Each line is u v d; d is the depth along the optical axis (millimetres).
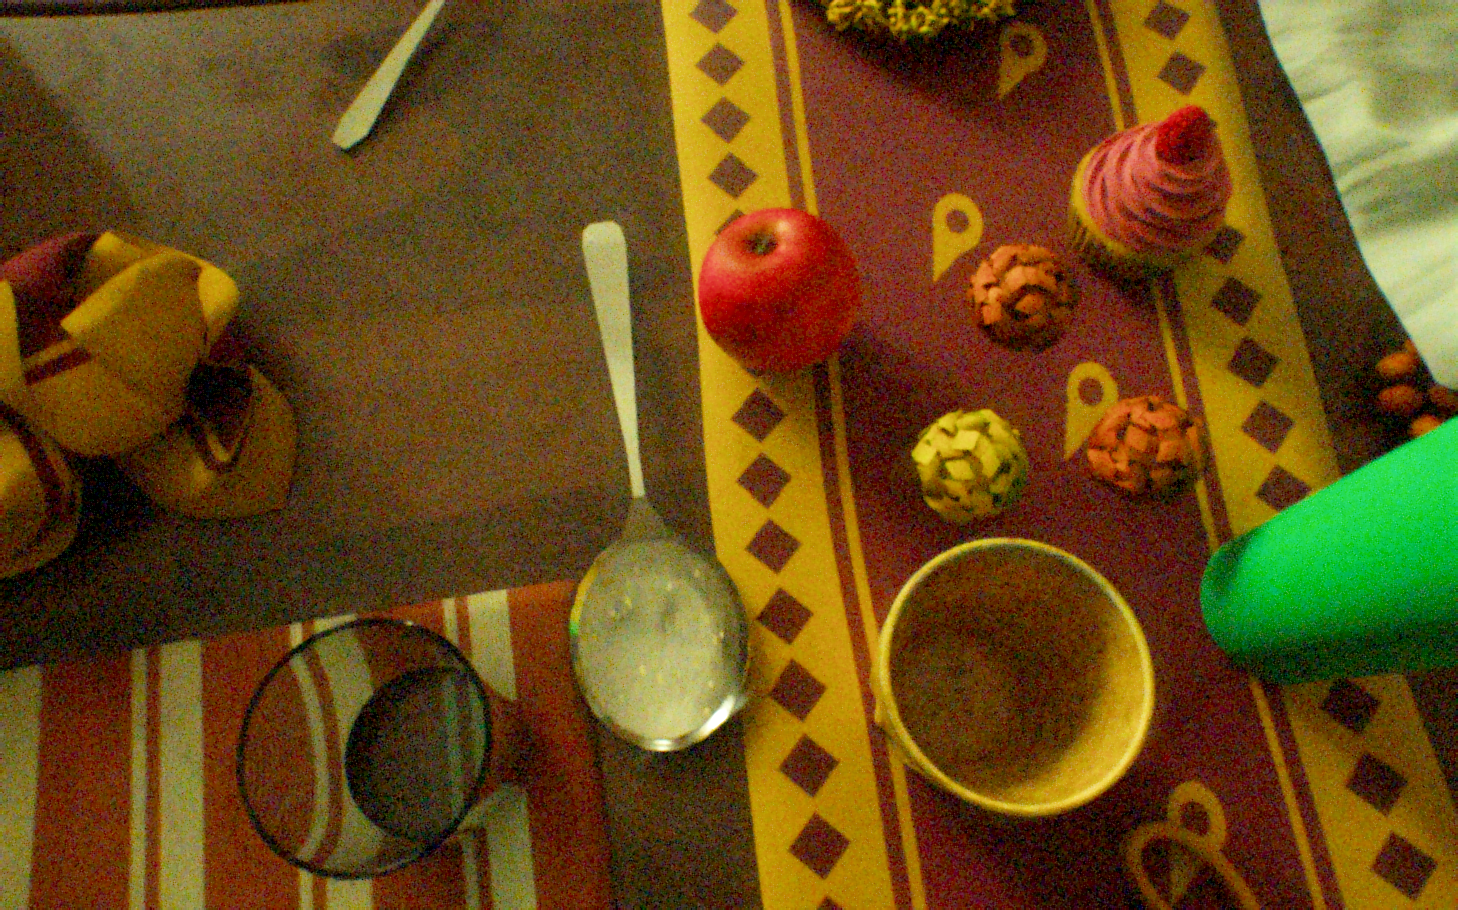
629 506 460
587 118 514
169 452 454
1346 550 342
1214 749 434
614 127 512
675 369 478
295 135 509
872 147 510
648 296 488
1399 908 418
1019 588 383
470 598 446
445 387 474
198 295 433
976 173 507
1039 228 499
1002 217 500
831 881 417
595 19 529
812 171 505
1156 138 439
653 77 520
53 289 421
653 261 493
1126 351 482
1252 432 471
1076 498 462
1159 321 486
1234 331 485
